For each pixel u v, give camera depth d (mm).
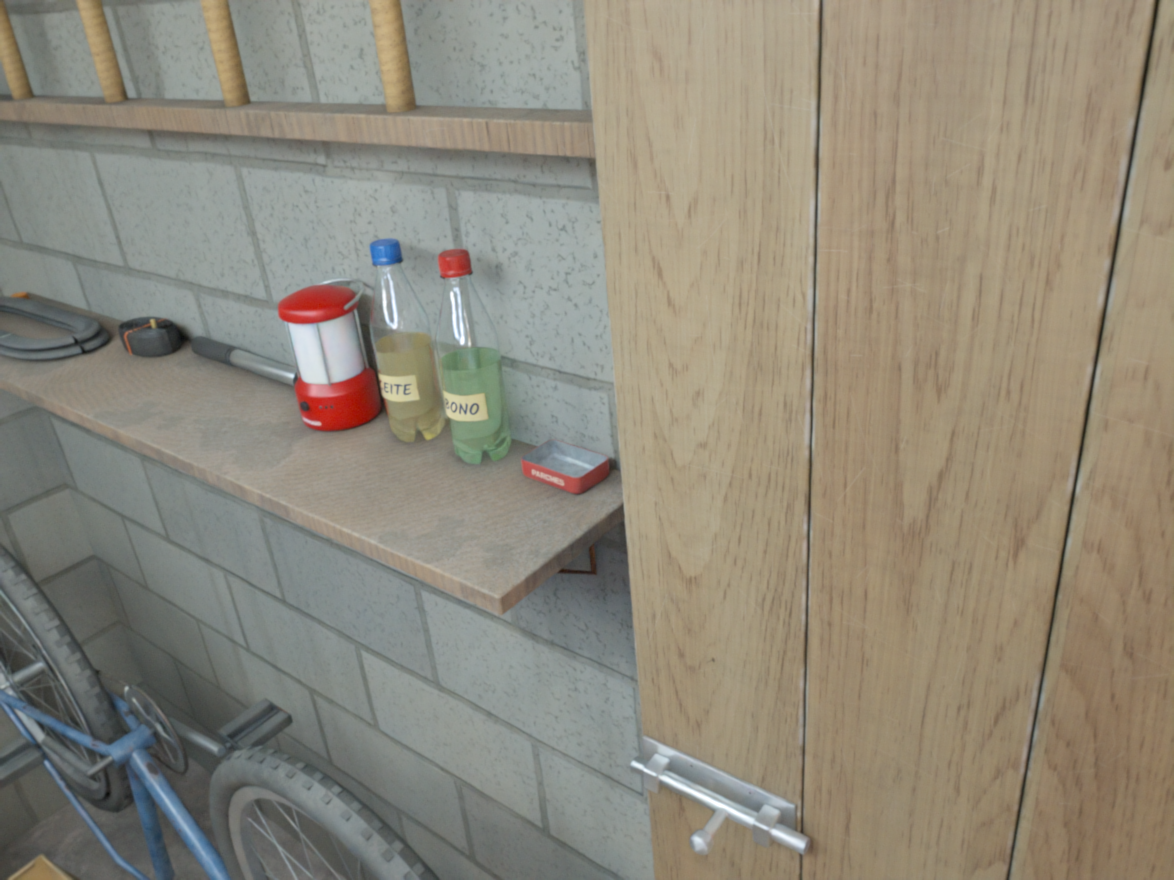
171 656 2253
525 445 1091
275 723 1582
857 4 432
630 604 1106
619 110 530
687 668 692
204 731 2333
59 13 1362
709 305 548
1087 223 413
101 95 1383
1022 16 395
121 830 2304
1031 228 427
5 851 2278
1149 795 511
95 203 1536
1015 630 518
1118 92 386
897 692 585
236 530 1719
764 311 528
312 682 1787
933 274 463
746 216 510
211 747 1553
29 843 2293
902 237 464
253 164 1216
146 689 2498
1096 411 444
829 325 508
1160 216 396
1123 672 491
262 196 1233
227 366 1402
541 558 884
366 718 1701
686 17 483
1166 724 488
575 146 767
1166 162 386
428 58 952
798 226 495
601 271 925
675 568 656
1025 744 545
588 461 1027
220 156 1255
